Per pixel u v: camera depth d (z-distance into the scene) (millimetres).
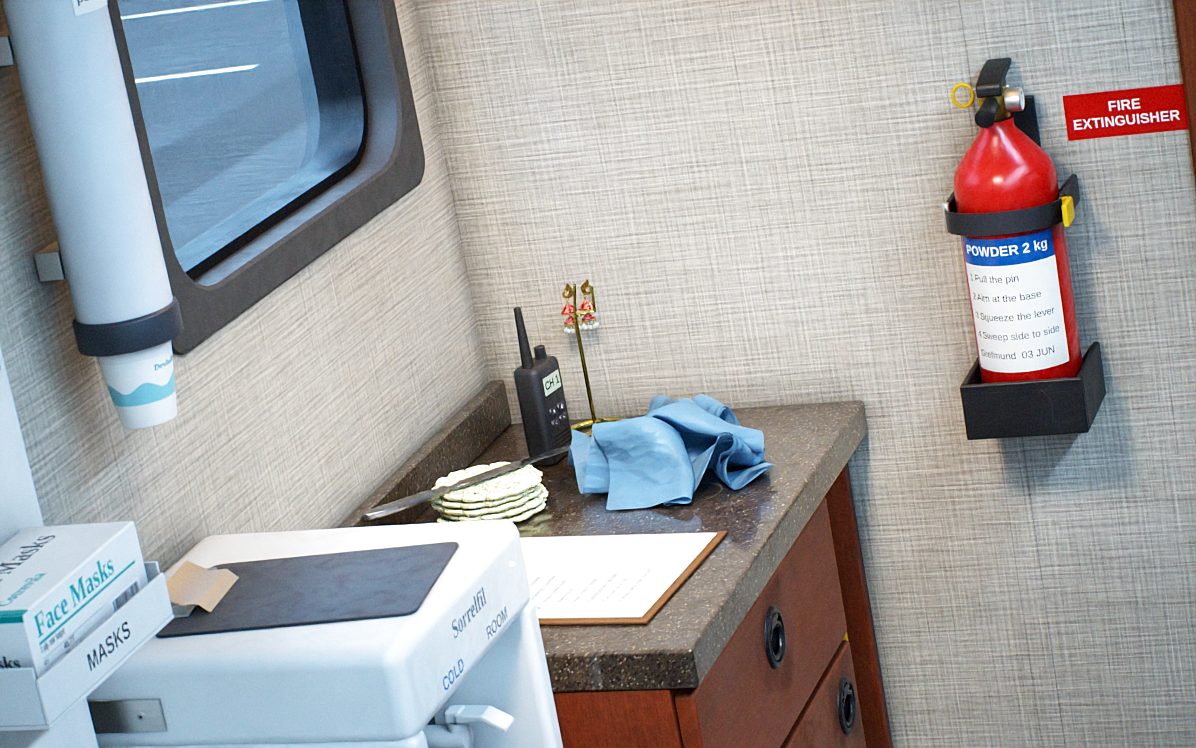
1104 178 3116
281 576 2560
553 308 3374
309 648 2388
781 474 3086
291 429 2936
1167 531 3222
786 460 3127
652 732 2706
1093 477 3229
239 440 2828
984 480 3272
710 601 2769
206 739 2434
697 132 3248
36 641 2152
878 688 3375
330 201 3062
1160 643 3267
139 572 2309
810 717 3034
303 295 2984
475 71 3310
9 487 2331
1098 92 3087
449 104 3333
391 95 3225
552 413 3241
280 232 2961
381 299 3163
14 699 2150
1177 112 3067
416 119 3264
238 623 2464
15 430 2346
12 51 2437
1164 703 3289
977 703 3364
